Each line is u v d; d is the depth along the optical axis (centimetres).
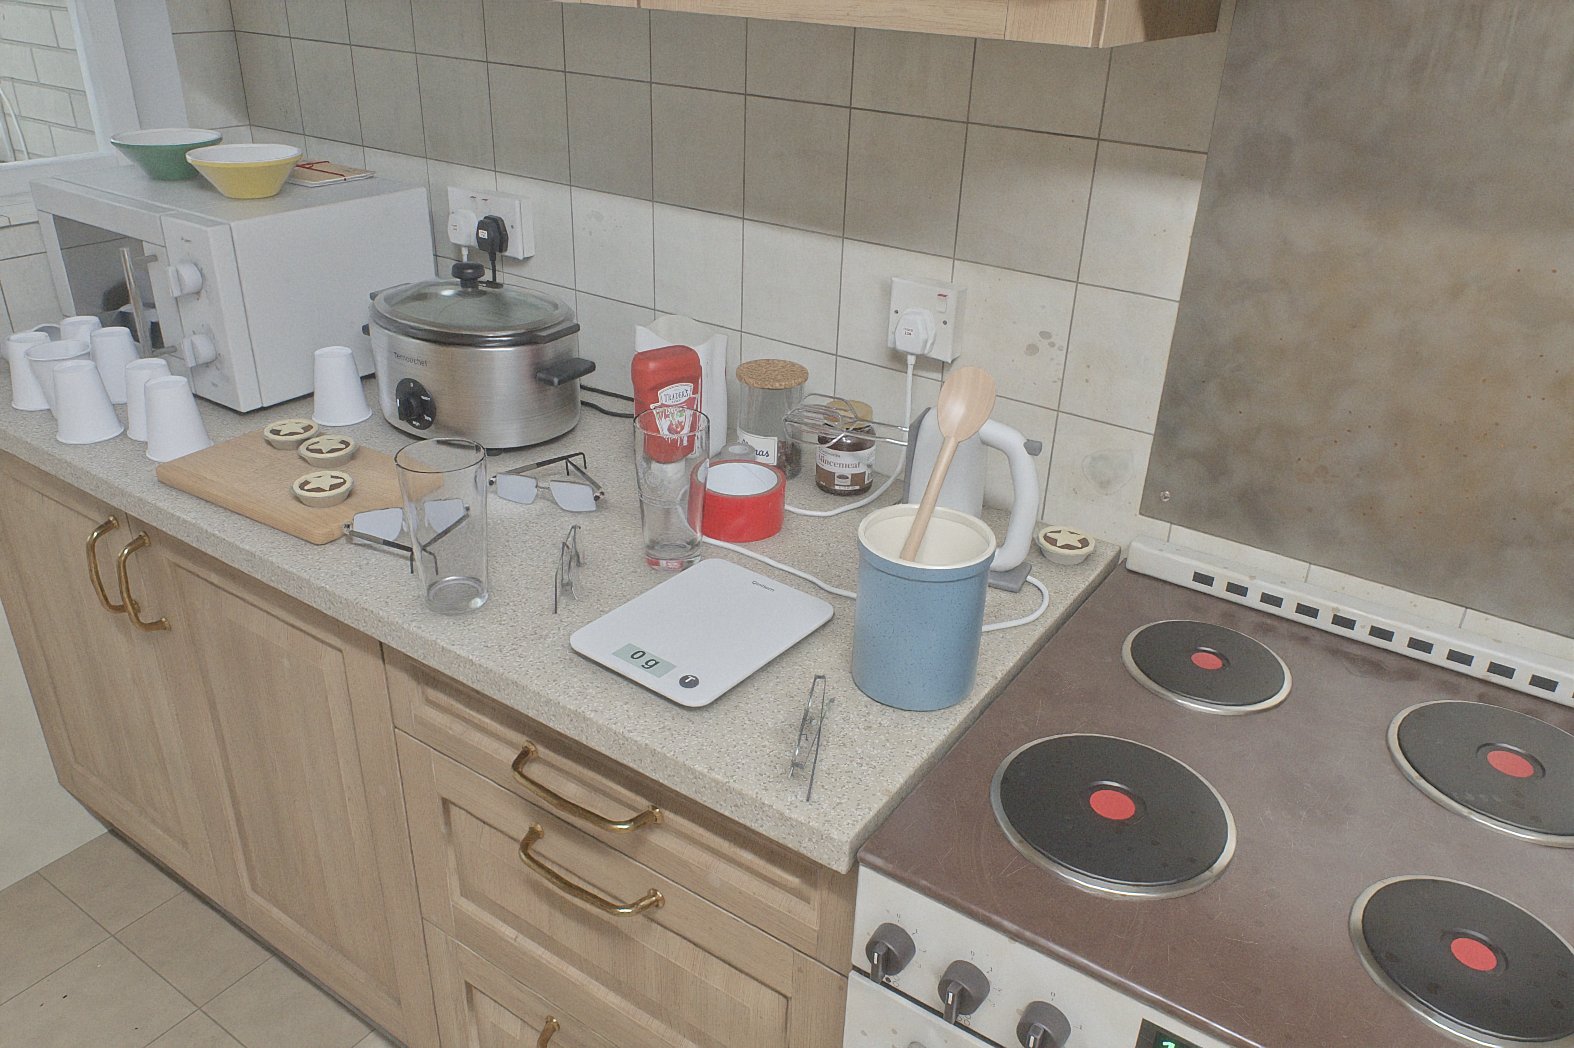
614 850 113.6
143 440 150.4
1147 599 125.0
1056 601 122.7
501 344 143.2
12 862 201.2
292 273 156.6
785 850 99.0
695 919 110.0
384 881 144.5
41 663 187.5
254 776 155.6
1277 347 116.9
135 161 165.8
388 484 137.8
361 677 129.3
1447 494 112.8
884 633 101.7
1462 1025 75.8
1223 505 126.0
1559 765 100.4
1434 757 100.8
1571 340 102.5
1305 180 110.0
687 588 118.8
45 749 200.5
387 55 174.4
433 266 175.9
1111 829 91.2
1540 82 97.2
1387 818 94.7
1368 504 117.4
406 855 138.6
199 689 156.0
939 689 103.3
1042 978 83.5
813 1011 104.8
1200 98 113.0
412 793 132.3
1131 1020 80.2
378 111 180.0
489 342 142.6
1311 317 114.1
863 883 90.6
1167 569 127.7
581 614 117.0
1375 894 85.8
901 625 100.5
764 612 115.2
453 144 173.3
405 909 144.0
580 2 110.8
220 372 156.0
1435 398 110.4
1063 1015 83.3
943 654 101.6
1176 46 112.5
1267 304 115.9
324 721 138.4
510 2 157.3
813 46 134.3
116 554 154.7
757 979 109.2
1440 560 115.4
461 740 122.2
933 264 135.7
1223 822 92.3
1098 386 129.6
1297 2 105.1
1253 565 126.9
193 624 150.4
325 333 163.5
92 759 189.5
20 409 158.3
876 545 106.7
